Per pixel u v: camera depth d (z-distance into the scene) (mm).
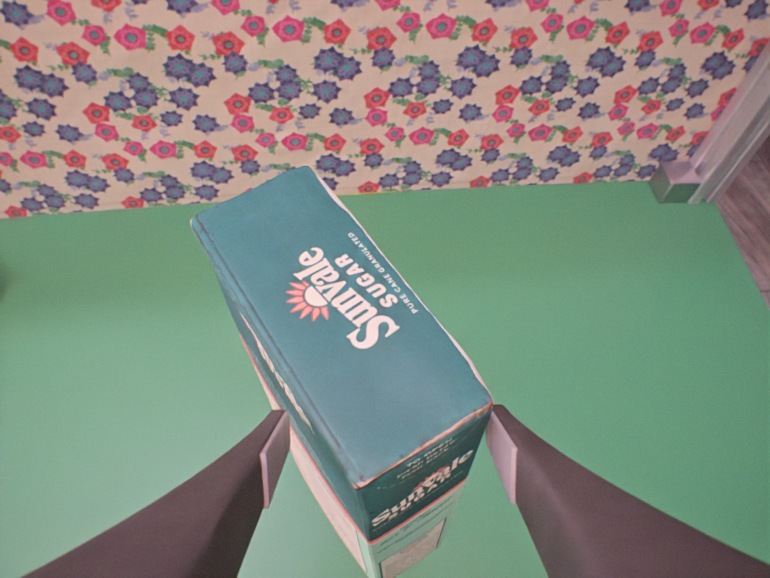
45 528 451
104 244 595
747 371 570
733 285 625
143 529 86
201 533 86
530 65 528
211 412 513
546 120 591
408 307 146
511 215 651
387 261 154
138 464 484
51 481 471
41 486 468
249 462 115
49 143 528
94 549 80
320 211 163
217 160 580
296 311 145
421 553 255
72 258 583
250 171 600
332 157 599
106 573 73
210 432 504
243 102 524
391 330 142
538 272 614
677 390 555
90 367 525
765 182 1858
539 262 621
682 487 505
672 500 499
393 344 140
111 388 517
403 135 586
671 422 537
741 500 501
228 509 96
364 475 123
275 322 144
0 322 541
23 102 485
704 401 550
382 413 131
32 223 602
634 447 522
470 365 138
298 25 465
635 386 554
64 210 608
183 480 481
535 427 526
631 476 508
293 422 183
